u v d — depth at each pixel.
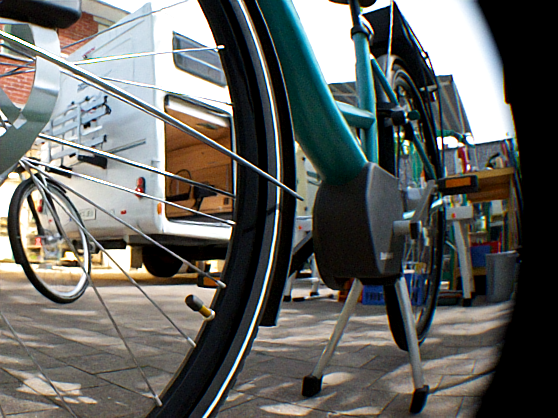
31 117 0.231
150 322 1.682
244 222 0.370
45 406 0.670
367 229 0.446
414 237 0.468
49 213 5.443
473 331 0.823
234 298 0.351
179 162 5.577
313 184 5.334
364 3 0.752
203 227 4.086
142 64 4.072
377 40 0.791
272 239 0.366
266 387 0.737
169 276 6.380
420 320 0.785
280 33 0.425
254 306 0.348
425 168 0.714
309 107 0.440
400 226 0.492
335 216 0.485
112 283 4.420
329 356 0.635
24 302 2.296
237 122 0.388
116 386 0.799
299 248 0.585
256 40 0.385
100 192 4.543
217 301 0.352
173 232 3.834
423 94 0.960
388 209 0.494
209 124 4.589
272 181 0.348
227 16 0.383
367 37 0.634
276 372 0.840
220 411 0.630
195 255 5.839
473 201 2.409
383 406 0.512
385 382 0.631
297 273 8.089
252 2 0.404
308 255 0.597
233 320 0.347
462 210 1.403
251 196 0.375
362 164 0.477
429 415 0.408
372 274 0.469
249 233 0.368
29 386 0.783
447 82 3.259
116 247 4.477
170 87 4.006
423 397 0.433
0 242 12.956
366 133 0.583
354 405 0.553
